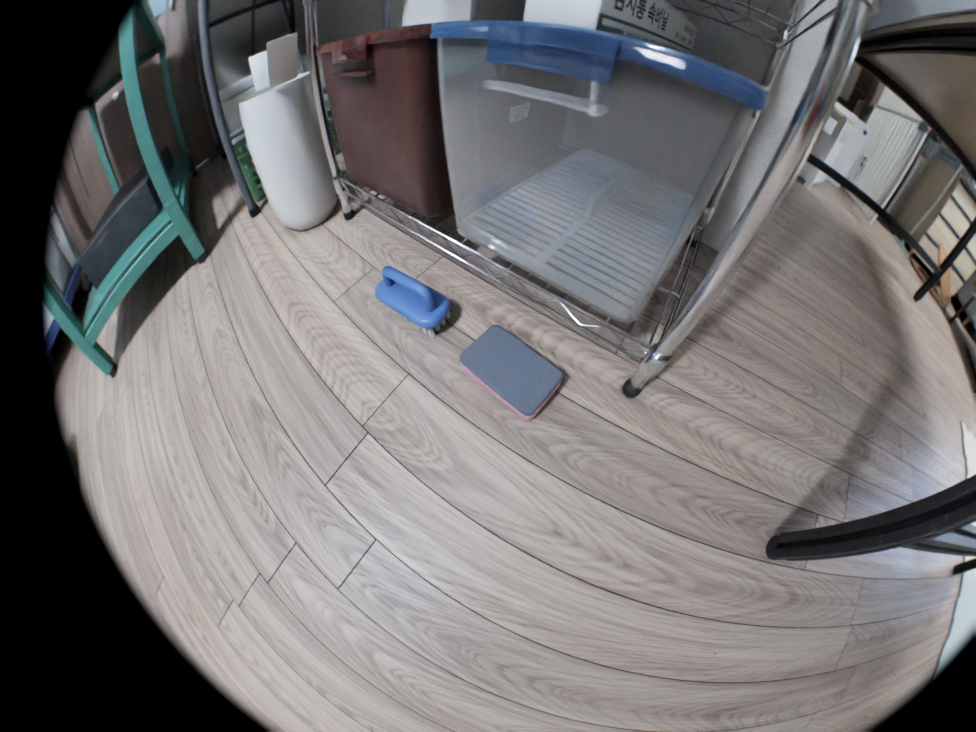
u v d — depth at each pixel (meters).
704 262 0.572
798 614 0.164
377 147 0.316
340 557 0.174
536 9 0.145
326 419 0.269
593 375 0.379
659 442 0.331
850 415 0.381
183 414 0.170
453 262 0.463
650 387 0.379
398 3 0.490
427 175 0.319
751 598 0.196
